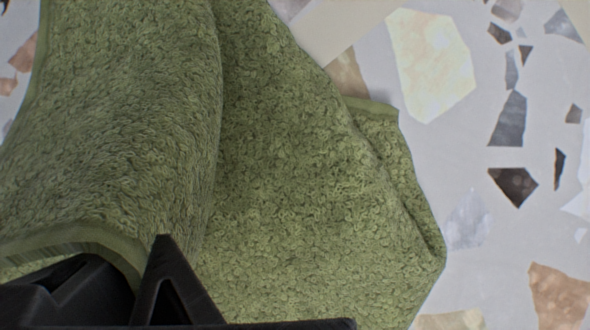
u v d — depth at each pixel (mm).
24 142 154
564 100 241
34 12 208
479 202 240
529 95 239
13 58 209
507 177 241
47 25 186
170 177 136
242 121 206
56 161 135
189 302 105
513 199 243
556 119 242
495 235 243
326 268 212
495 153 239
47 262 206
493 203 241
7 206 126
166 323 111
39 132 156
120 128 141
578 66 241
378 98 230
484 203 241
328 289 216
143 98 153
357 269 208
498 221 243
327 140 204
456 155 237
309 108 206
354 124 221
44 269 104
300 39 223
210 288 219
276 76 205
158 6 175
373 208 201
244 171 206
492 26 233
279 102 205
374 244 202
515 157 241
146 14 175
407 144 225
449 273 242
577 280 252
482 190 240
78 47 180
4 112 211
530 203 244
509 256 245
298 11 222
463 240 241
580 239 250
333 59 226
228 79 206
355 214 202
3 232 116
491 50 234
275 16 208
